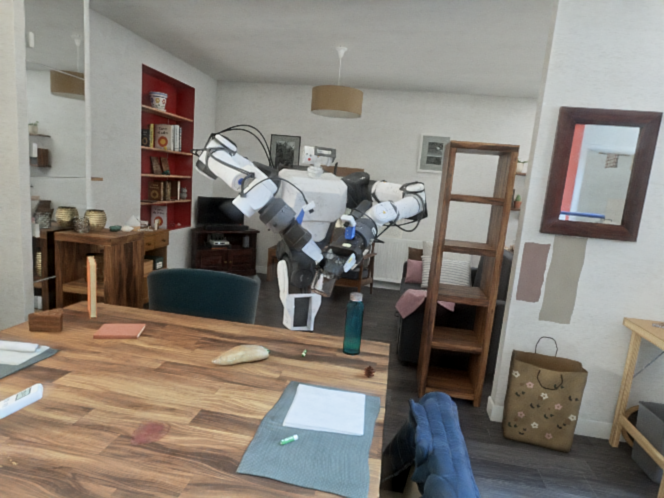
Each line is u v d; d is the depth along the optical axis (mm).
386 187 1661
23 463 848
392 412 2571
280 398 1175
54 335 1464
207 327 1661
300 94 5419
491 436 2409
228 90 5556
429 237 5435
